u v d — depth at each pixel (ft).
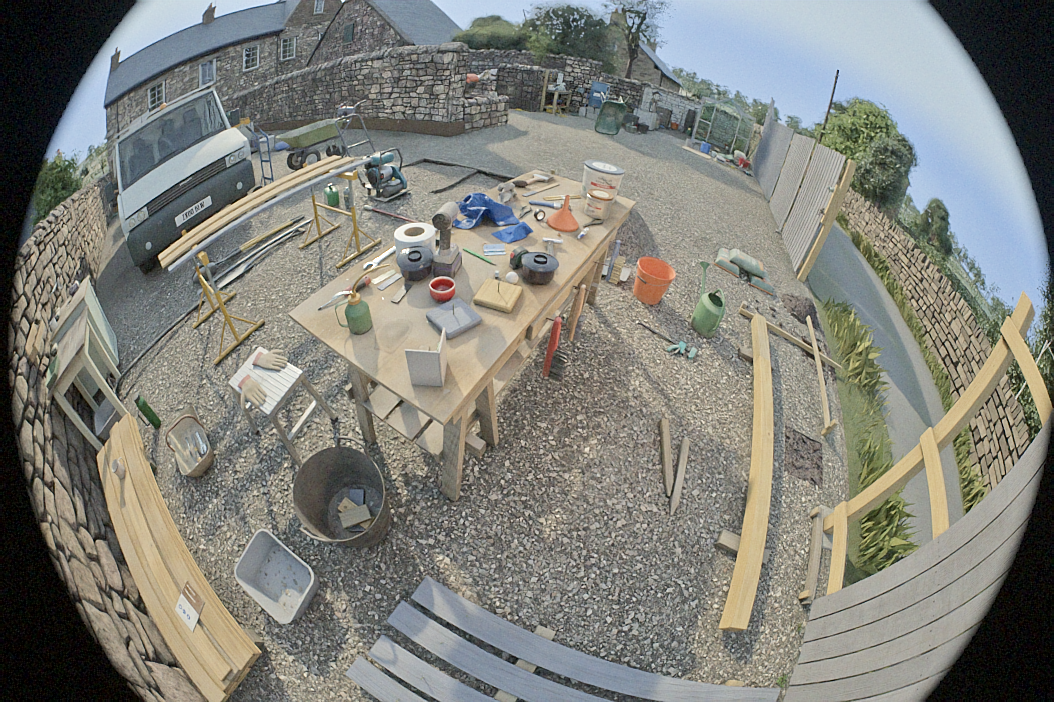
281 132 23.648
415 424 4.463
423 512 4.528
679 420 6.209
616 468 5.400
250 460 4.364
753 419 6.410
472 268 4.136
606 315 8.082
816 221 10.495
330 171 7.207
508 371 5.307
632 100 36.052
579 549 4.432
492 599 3.798
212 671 1.336
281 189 6.264
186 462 3.792
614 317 8.078
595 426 5.951
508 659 3.197
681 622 3.617
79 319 2.322
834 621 2.521
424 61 15.699
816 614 3.047
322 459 4.002
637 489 5.185
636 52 33.048
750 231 14.515
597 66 28.413
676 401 6.535
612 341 7.486
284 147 17.878
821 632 2.617
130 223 4.979
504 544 4.384
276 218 10.120
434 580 3.691
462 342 3.284
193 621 1.730
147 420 3.985
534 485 5.084
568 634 3.503
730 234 13.499
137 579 1.500
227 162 8.099
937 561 1.177
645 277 8.076
